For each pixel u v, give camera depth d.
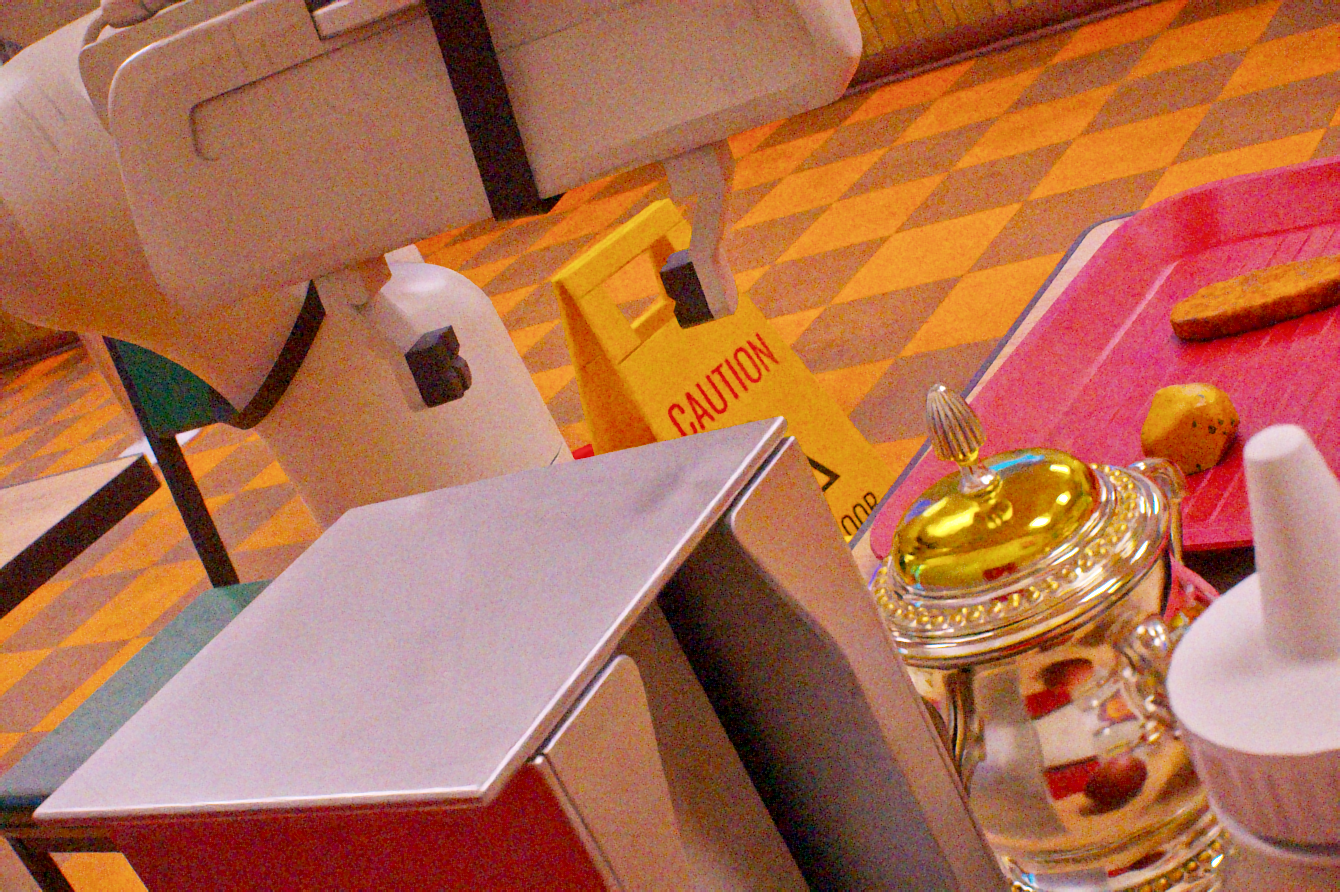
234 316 0.696
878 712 0.377
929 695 0.440
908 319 3.215
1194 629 0.230
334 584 0.401
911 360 3.035
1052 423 0.718
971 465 0.437
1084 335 0.762
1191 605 0.436
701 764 0.403
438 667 0.335
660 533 0.343
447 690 0.324
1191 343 0.724
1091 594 0.412
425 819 0.318
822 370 3.186
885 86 4.902
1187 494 0.477
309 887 0.349
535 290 4.652
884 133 4.455
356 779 0.308
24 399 6.977
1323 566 0.204
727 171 0.475
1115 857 0.444
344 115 0.471
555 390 3.804
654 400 1.987
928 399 0.433
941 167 3.966
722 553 0.394
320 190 0.480
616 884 0.306
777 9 0.442
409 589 0.377
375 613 0.374
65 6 0.762
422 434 0.729
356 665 0.354
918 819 0.386
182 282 0.496
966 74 4.615
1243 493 0.602
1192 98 3.598
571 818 0.300
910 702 0.388
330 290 0.498
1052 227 3.298
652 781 0.317
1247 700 0.210
